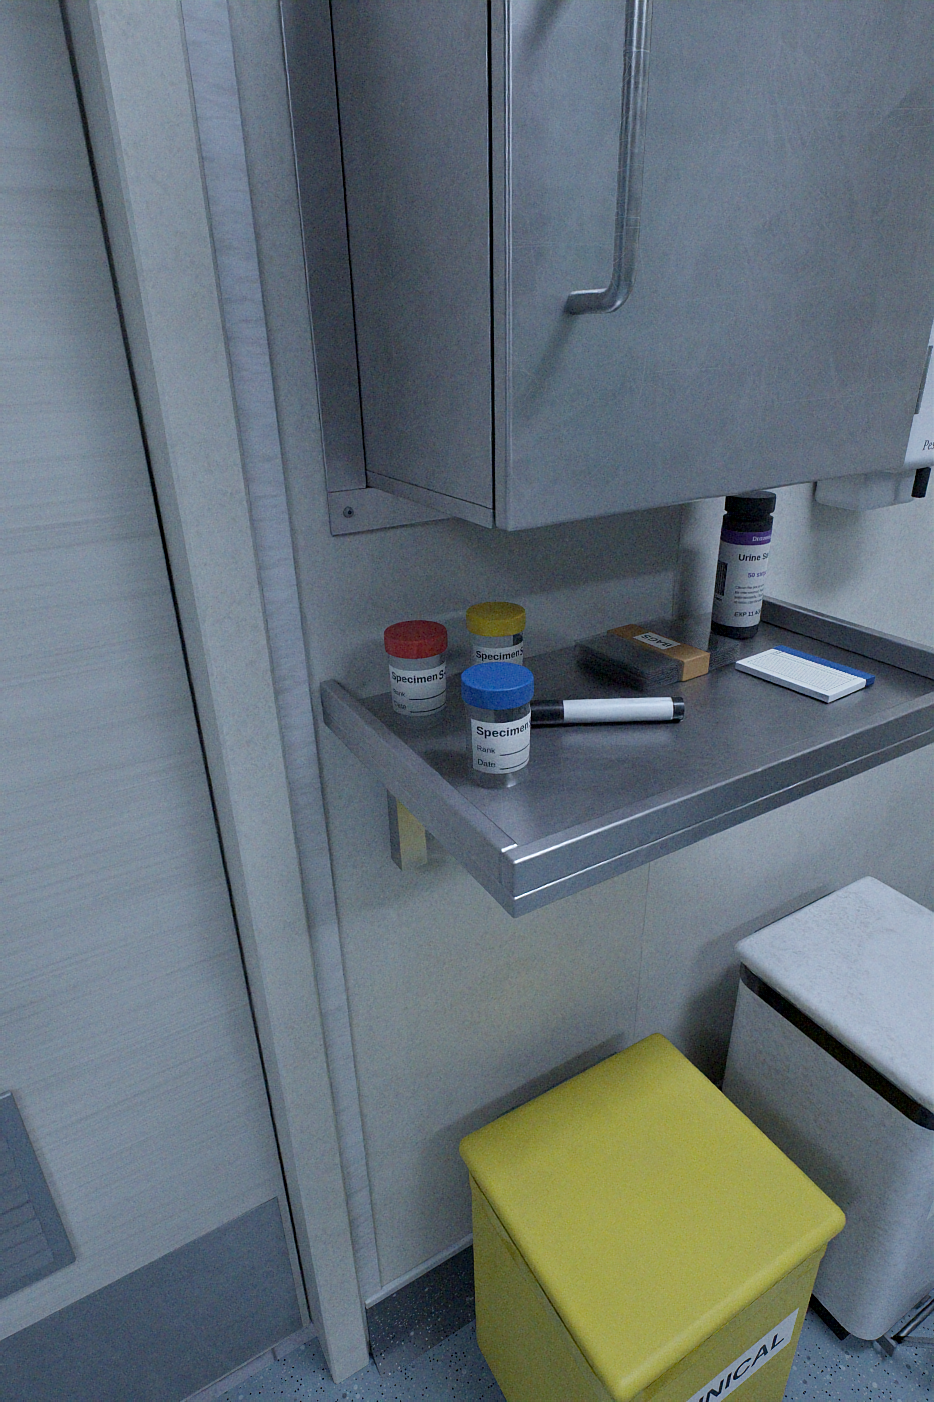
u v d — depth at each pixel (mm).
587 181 373
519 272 372
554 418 410
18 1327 759
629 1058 897
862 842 1133
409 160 418
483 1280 855
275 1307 939
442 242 409
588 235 383
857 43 421
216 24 428
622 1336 651
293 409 524
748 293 444
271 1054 735
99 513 541
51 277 481
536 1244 718
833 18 408
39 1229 718
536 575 673
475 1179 788
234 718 569
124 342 529
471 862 437
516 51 336
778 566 825
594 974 923
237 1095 792
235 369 494
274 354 506
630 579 728
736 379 462
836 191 449
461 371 423
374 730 528
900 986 878
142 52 410
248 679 564
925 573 967
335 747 634
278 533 545
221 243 466
